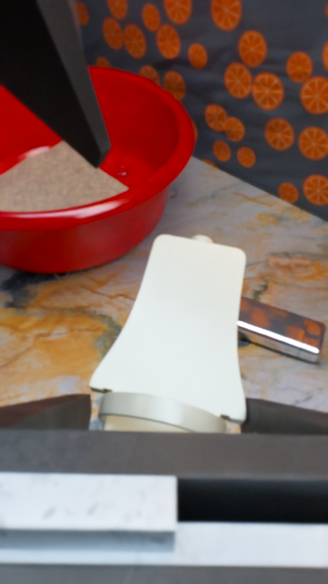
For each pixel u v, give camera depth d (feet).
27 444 0.184
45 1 0.445
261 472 0.177
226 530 0.172
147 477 0.173
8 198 2.185
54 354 1.655
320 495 0.181
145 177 2.369
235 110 2.144
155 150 2.270
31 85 0.527
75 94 0.496
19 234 1.610
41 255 1.727
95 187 2.263
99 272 1.932
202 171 2.443
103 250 1.804
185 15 2.012
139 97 2.204
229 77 2.055
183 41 2.103
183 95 2.305
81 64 0.493
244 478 0.175
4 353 1.654
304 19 1.682
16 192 2.215
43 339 1.698
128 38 2.320
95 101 0.518
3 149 2.355
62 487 0.168
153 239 2.077
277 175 2.213
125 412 0.418
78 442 0.186
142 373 0.496
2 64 0.531
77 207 1.505
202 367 0.501
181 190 2.327
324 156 1.975
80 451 0.182
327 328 1.759
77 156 2.403
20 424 0.250
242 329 1.664
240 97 2.081
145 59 2.329
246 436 0.193
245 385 1.587
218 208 2.236
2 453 0.180
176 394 0.485
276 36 1.792
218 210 2.225
